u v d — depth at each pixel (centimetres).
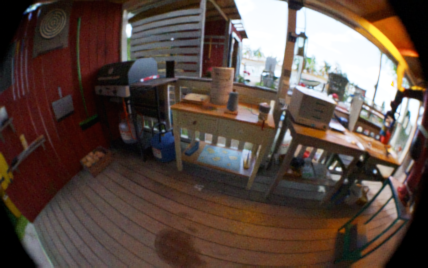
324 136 74.7
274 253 68.2
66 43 60.5
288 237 78.3
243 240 81.1
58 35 45.9
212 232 87.3
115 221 80.1
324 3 52.5
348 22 65.2
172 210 101.5
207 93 133.5
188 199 113.1
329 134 78.0
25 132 37.9
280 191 122.4
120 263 50.3
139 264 55.0
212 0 185.8
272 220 94.9
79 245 45.6
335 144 69.1
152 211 97.4
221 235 85.3
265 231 86.5
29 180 37.6
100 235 63.8
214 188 126.2
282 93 110.5
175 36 203.4
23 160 33.4
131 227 80.1
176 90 145.9
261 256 67.7
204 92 134.0
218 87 107.3
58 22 35.8
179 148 127.4
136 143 152.8
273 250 70.6
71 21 51.9
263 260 64.5
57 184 77.2
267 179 137.4
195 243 78.3
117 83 105.7
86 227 63.7
